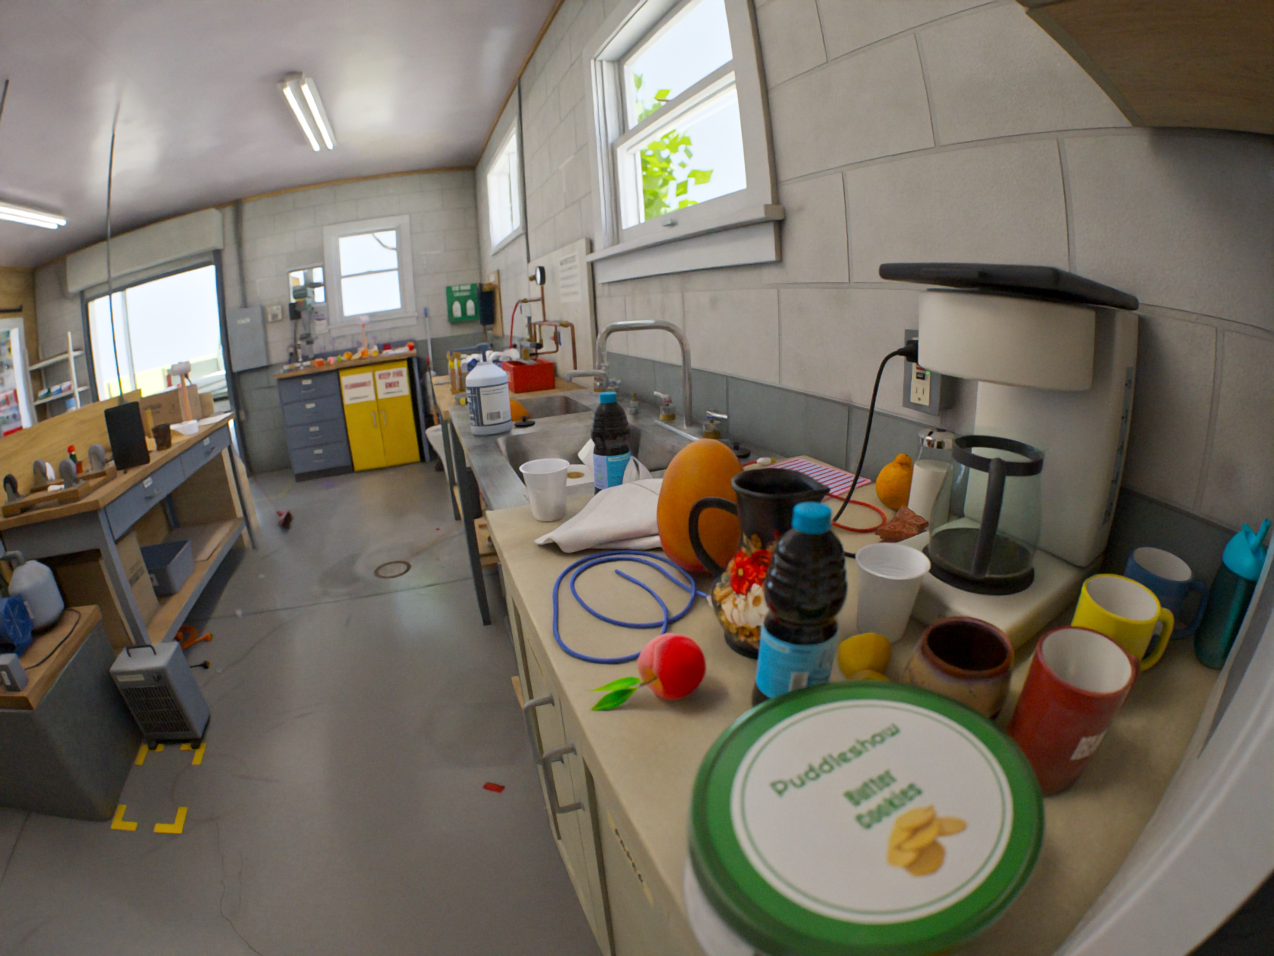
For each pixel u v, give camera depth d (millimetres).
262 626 2064
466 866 1036
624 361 1826
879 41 570
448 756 1410
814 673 329
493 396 1367
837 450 918
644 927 400
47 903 485
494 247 3851
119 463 1533
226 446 2589
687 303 1348
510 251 3394
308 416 4081
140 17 917
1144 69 166
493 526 760
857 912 145
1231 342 244
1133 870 99
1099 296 298
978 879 139
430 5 1639
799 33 714
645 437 1342
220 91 1815
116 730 1119
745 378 1167
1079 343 305
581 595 566
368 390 4198
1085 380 317
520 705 1515
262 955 675
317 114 2424
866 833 182
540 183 2471
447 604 2273
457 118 3178
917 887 147
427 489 3815
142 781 1084
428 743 1460
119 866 748
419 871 1008
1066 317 299
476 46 2129
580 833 611
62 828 762
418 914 885
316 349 4487
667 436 1267
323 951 735
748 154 946
